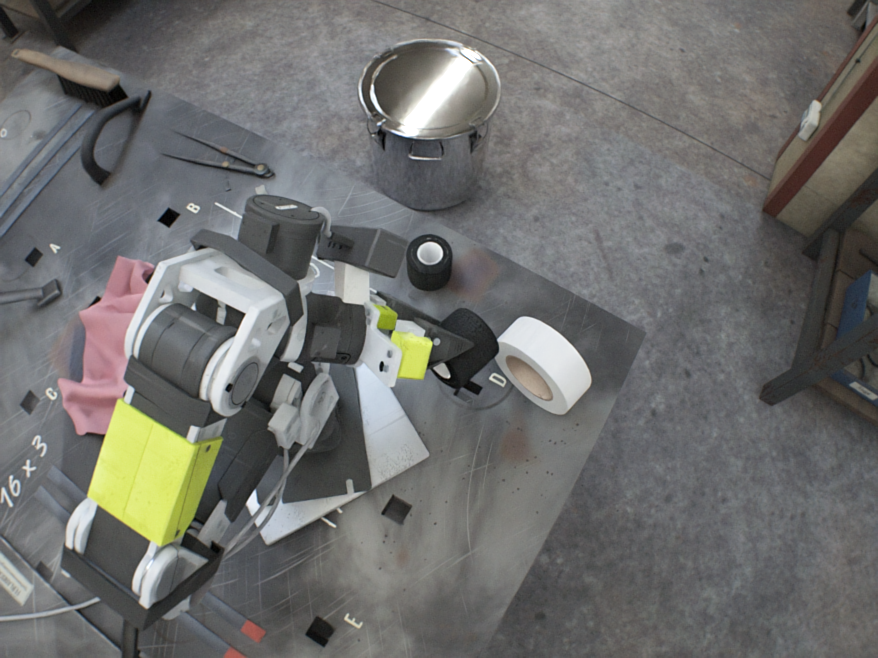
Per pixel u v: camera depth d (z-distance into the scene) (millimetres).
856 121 1295
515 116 1901
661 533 1389
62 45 1904
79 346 703
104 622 570
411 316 532
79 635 552
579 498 1427
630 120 1910
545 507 638
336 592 598
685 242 1723
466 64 1525
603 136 1877
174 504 343
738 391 1538
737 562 1353
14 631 547
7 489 624
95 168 773
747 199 1796
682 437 1488
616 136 1879
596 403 685
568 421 677
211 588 594
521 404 684
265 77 1967
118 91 847
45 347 701
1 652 536
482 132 1503
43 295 718
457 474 652
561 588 1339
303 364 511
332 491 619
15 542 598
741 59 2075
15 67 2049
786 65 2084
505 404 684
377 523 629
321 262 752
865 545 1352
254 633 574
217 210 784
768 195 1786
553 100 1935
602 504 1420
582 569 1357
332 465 630
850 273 1464
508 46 2039
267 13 2113
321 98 1925
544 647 1282
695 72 2025
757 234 1743
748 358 1577
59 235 769
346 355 455
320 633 1111
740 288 1665
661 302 1642
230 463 461
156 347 341
